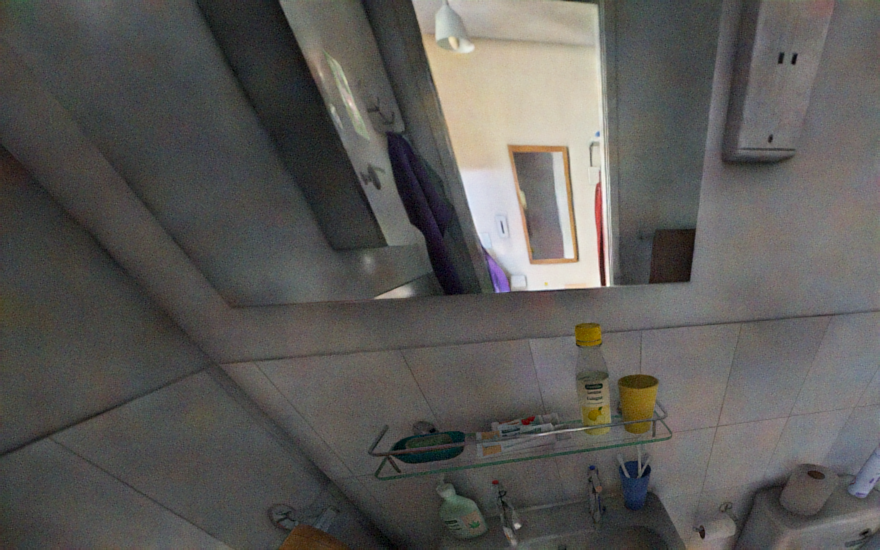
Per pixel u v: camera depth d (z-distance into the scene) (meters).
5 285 0.253
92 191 0.292
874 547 1.295
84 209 0.298
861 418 0.765
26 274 0.265
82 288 0.296
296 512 0.444
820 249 0.474
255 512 0.411
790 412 0.696
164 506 0.321
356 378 0.449
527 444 0.478
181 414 0.351
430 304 0.411
